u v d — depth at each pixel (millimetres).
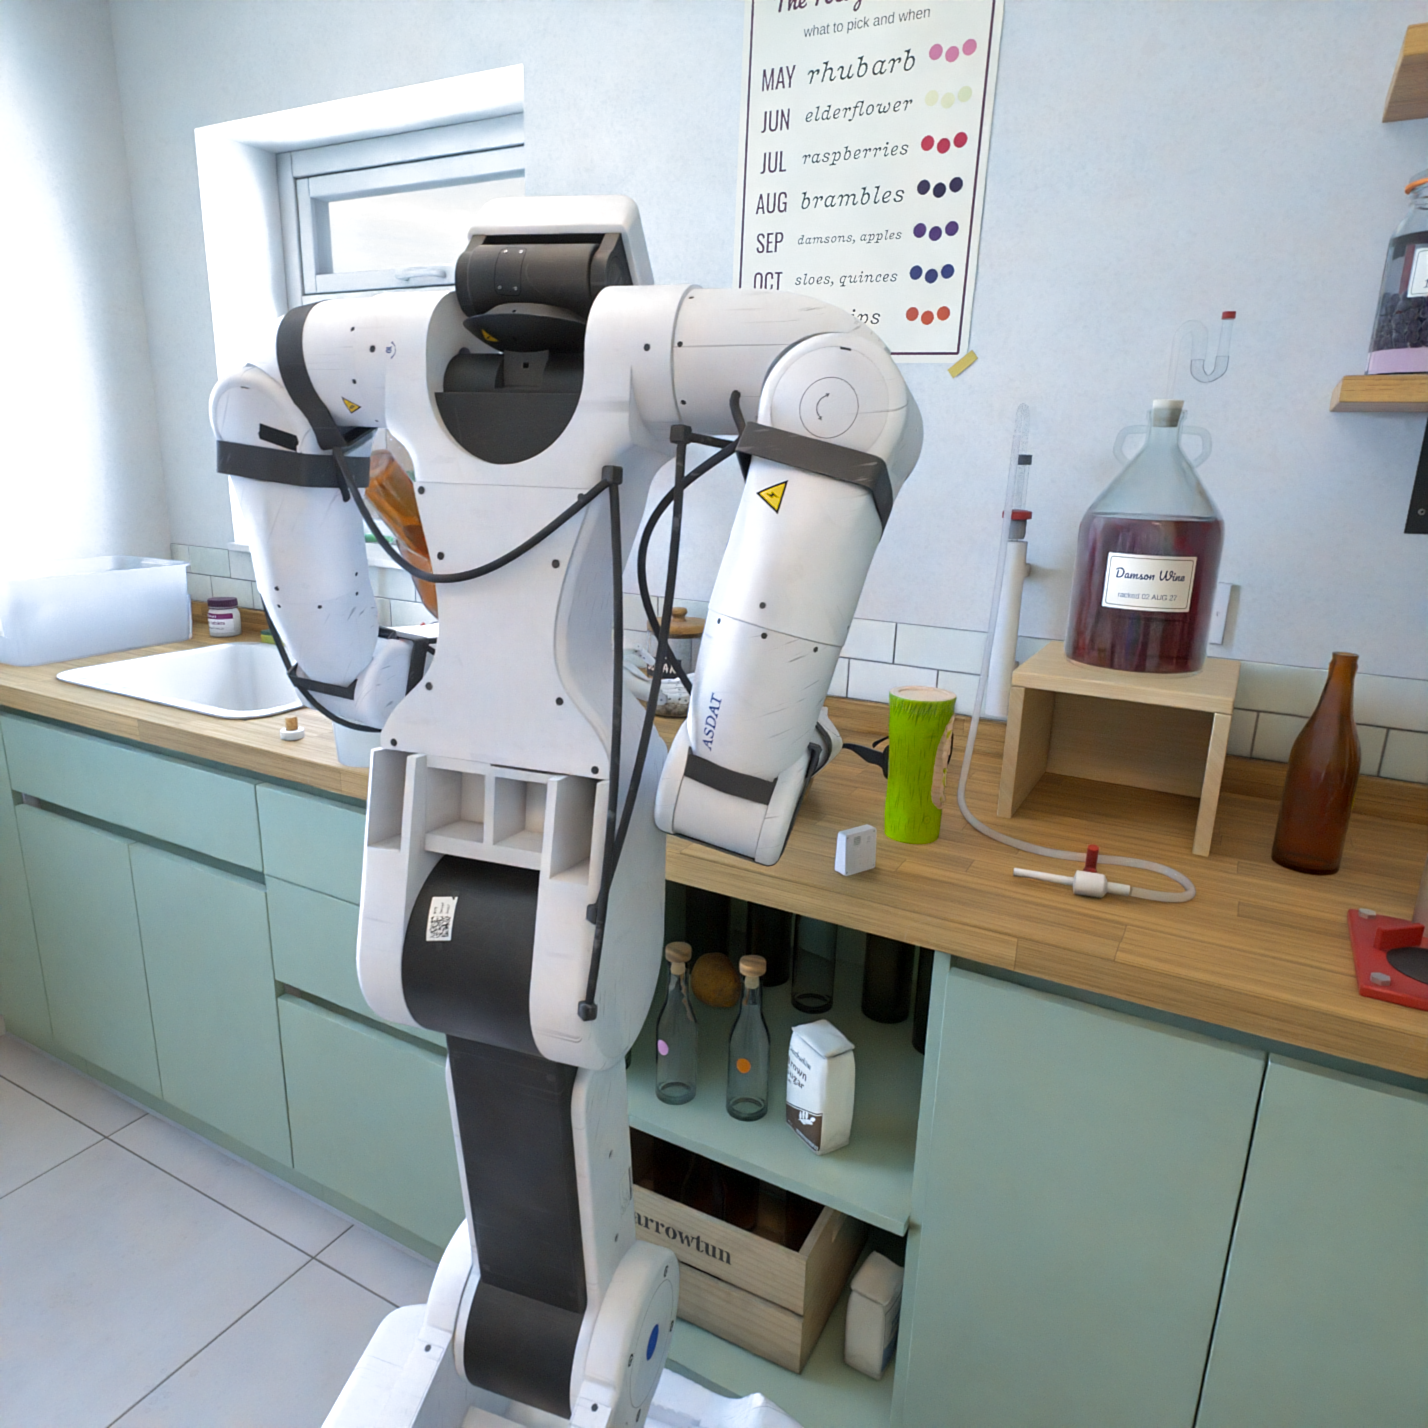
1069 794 1383
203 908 1695
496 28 1729
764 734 636
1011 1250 1077
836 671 1675
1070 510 1447
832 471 603
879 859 1144
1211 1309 982
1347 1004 863
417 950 735
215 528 2391
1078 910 1029
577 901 692
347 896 1499
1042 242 1388
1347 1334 923
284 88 1989
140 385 2361
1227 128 1258
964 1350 1135
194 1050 1811
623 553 753
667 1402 1117
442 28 1782
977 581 1535
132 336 2328
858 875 1099
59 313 2184
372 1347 1114
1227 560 1363
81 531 2293
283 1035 1662
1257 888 1094
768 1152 1254
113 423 2320
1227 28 1236
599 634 758
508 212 731
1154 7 1267
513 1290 898
